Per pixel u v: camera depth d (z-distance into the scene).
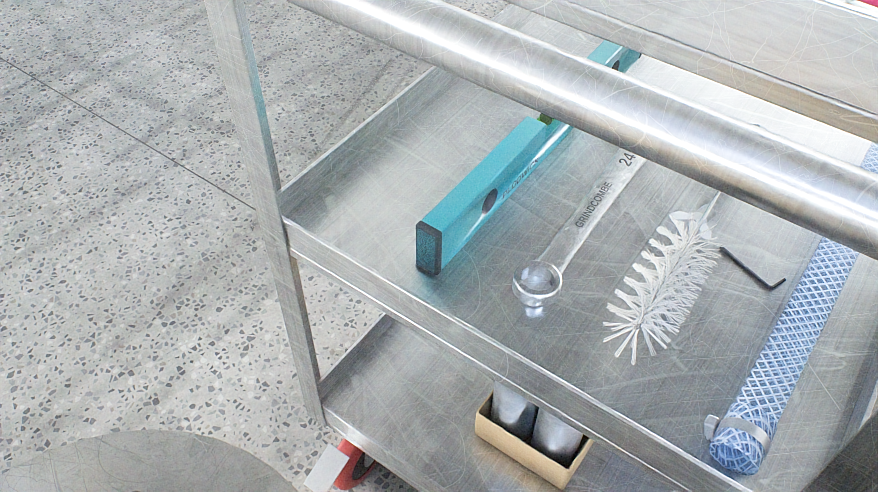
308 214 0.673
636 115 0.255
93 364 1.104
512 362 0.542
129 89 1.543
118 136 1.444
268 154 0.564
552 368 0.570
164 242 1.266
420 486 0.828
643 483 0.841
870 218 0.226
